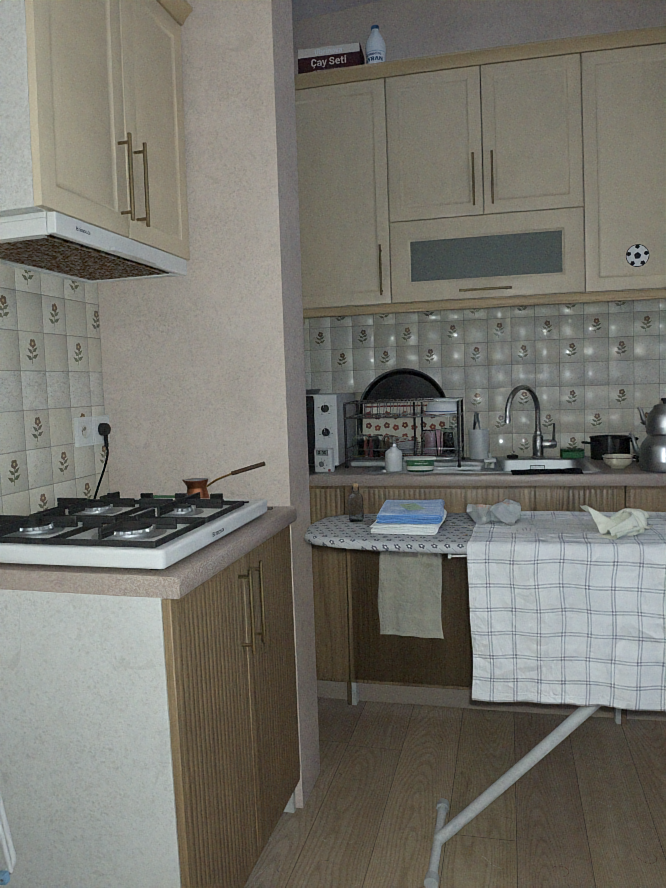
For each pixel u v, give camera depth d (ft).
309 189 9.197
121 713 4.253
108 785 4.328
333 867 5.821
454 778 7.109
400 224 8.948
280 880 5.680
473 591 5.093
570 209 8.433
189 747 4.304
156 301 6.570
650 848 5.863
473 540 5.129
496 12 9.389
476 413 9.662
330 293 9.268
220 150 6.283
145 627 4.154
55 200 4.424
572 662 4.947
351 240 9.124
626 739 7.719
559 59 8.298
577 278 8.488
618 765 7.198
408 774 7.220
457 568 8.317
